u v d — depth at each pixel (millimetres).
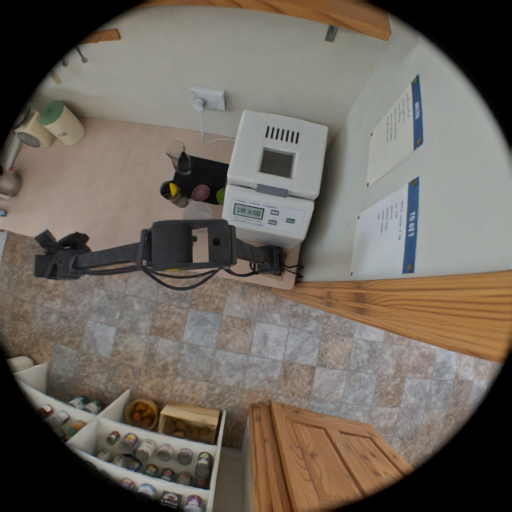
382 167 453
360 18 336
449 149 273
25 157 952
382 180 448
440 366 1770
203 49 597
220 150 992
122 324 1715
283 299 1798
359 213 531
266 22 494
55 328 1679
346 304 464
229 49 588
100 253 500
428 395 1730
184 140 992
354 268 500
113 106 900
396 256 358
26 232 901
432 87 314
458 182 253
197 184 961
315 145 687
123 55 635
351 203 590
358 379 1732
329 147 923
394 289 317
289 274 927
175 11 483
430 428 1685
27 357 1596
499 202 192
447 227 262
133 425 1526
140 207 940
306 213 704
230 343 1733
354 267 501
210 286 1788
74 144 970
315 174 673
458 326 201
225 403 1665
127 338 1701
